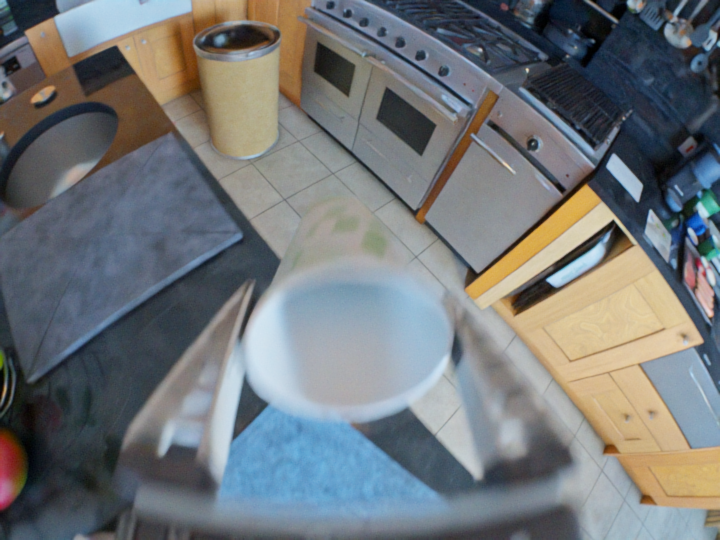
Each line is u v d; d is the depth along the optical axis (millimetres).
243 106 1352
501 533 56
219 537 53
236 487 318
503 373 108
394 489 352
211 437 77
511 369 103
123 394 334
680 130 828
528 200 1075
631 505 1203
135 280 384
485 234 1341
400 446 381
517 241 1324
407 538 56
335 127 1666
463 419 1299
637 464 1126
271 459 342
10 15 740
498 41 1017
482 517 61
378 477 356
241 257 450
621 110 958
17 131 460
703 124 731
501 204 1184
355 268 95
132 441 69
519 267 1213
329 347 165
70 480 265
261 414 363
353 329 176
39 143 516
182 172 473
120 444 307
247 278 438
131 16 1086
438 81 1107
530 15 1092
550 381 1457
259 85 1294
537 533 55
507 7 1121
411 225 1689
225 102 1310
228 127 1453
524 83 865
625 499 1217
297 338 157
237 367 106
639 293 830
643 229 730
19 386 290
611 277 891
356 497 340
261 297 431
